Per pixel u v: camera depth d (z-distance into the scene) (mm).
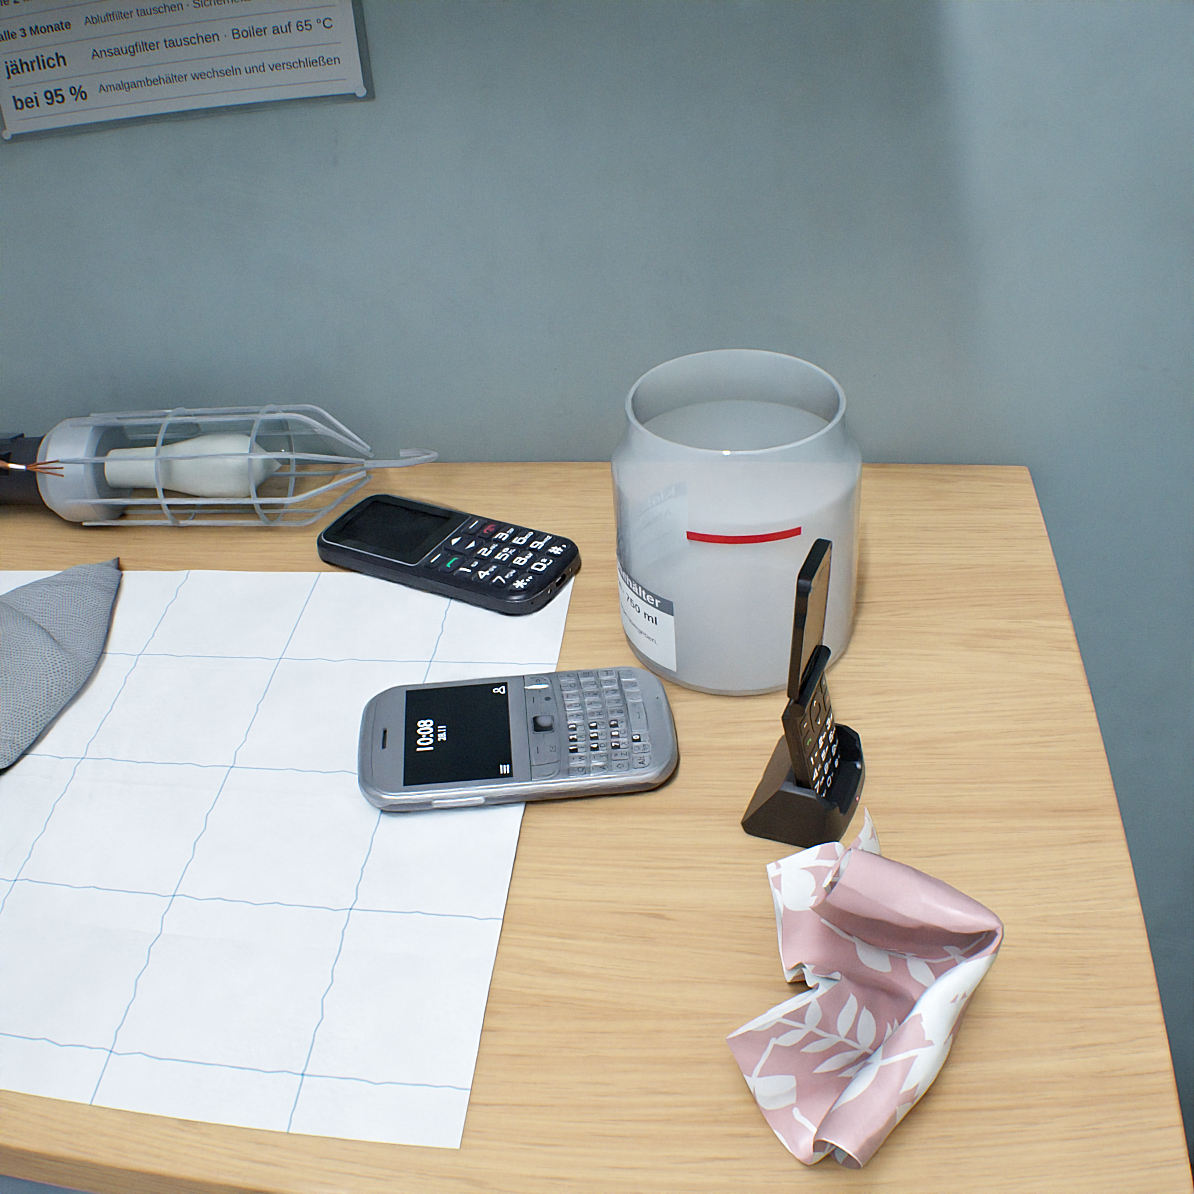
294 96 626
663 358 698
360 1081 427
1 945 480
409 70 614
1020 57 572
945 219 629
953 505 680
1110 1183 371
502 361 710
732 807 520
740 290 668
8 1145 411
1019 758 528
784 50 587
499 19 594
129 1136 412
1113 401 677
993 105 589
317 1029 445
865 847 446
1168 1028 1008
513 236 664
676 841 508
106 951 476
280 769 554
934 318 663
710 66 597
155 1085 428
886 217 633
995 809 506
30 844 525
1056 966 442
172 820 532
